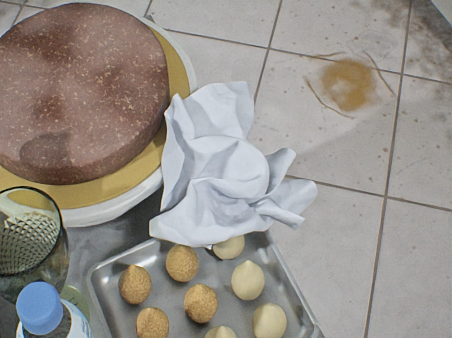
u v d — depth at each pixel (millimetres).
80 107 796
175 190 795
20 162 770
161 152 814
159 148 817
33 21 873
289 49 2205
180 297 815
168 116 826
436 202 1917
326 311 1759
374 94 2111
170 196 798
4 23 2278
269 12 2288
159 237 780
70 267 836
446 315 1748
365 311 1758
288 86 2129
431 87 2124
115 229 863
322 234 1871
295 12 2287
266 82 2137
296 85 2130
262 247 842
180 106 818
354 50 2201
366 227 1880
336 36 2232
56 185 792
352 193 1935
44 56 834
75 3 887
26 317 573
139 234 859
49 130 781
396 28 2249
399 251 1842
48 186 792
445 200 1920
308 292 1786
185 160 791
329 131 2042
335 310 1760
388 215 1898
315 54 2194
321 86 2127
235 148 800
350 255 1838
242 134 845
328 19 2270
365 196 1929
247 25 2259
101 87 810
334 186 1947
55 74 820
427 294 1779
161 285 823
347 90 2119
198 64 2176
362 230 1875
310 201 872
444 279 1799
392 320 1744
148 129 801
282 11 2290
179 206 768
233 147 801
